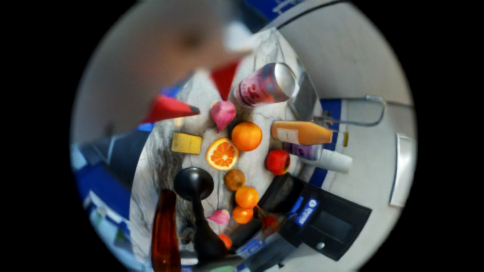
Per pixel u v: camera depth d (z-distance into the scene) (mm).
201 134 185
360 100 289
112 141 431
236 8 747
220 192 225
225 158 212
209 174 199
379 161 129
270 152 266
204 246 54
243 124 179
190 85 157
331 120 314
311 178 382
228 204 242
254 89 137
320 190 229
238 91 176
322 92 496
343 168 213
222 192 227
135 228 86
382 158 117
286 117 303
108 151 389
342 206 142
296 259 156
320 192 225
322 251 86
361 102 282
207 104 182
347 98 379
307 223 190
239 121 222
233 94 205
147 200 129
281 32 299
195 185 166
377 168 129
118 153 495
